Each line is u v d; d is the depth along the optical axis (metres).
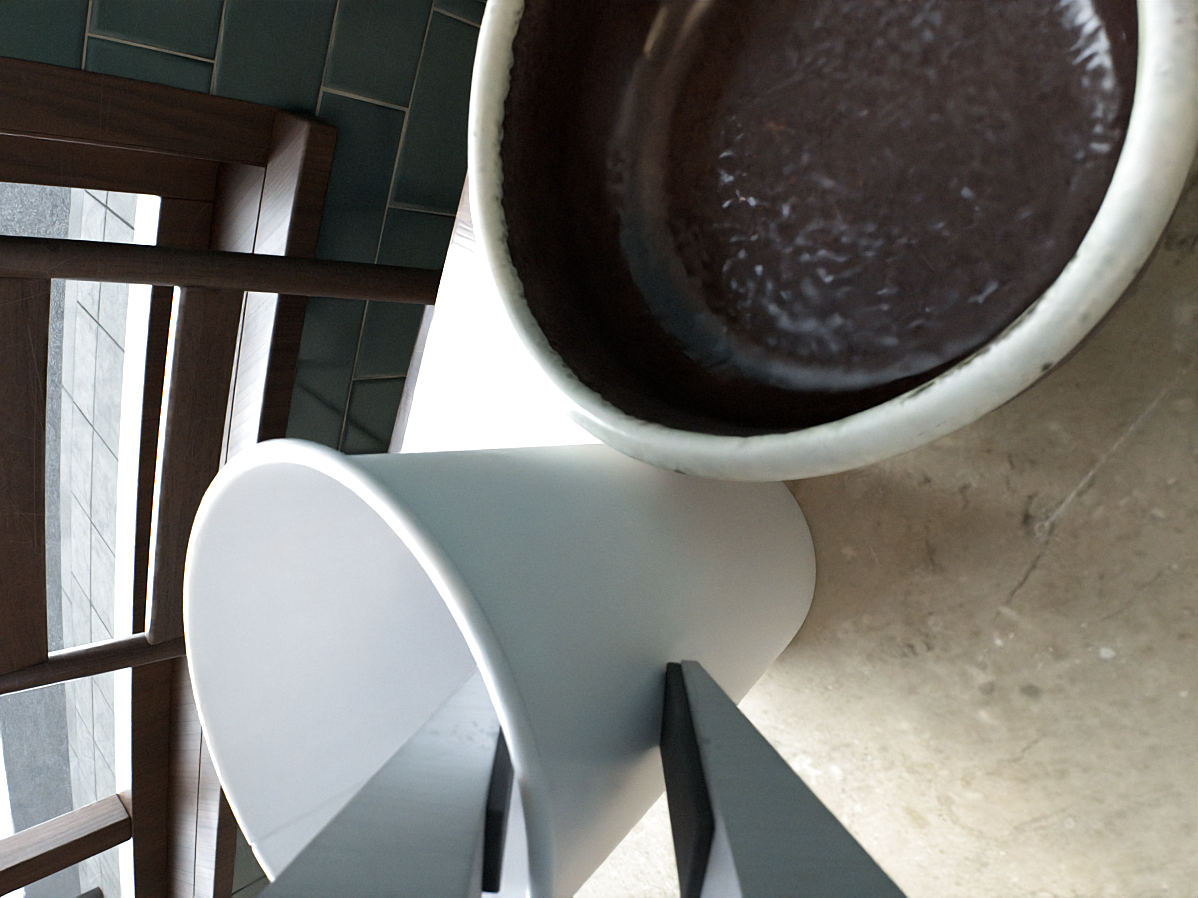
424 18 0.696
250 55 0.593
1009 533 0.145
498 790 0.078
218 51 0.574
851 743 0.172
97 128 0.530
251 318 0.694
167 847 1.087
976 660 0.152
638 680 0.100
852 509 0.165
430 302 0.661
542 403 0.217
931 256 0.136
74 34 0.489
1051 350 0.085
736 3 0.151
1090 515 0.136
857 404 0.142
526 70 0.140
